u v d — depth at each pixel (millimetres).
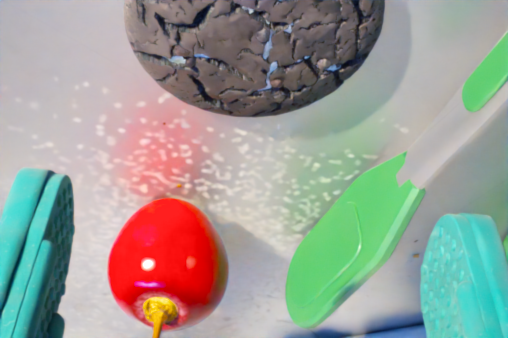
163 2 221
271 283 378
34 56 254
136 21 229
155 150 295
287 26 227
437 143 262
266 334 422
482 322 127
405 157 281
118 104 274
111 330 412
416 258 366
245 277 372
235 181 313
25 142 288
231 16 222
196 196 319
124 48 253
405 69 266
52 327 141
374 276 377
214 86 246
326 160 304
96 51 254
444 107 267
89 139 289
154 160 300
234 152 298
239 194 319
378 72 267
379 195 290
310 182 315
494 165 311
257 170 308
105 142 290
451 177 317
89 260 355
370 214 292
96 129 284
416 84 273
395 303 401
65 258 151
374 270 284
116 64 259
